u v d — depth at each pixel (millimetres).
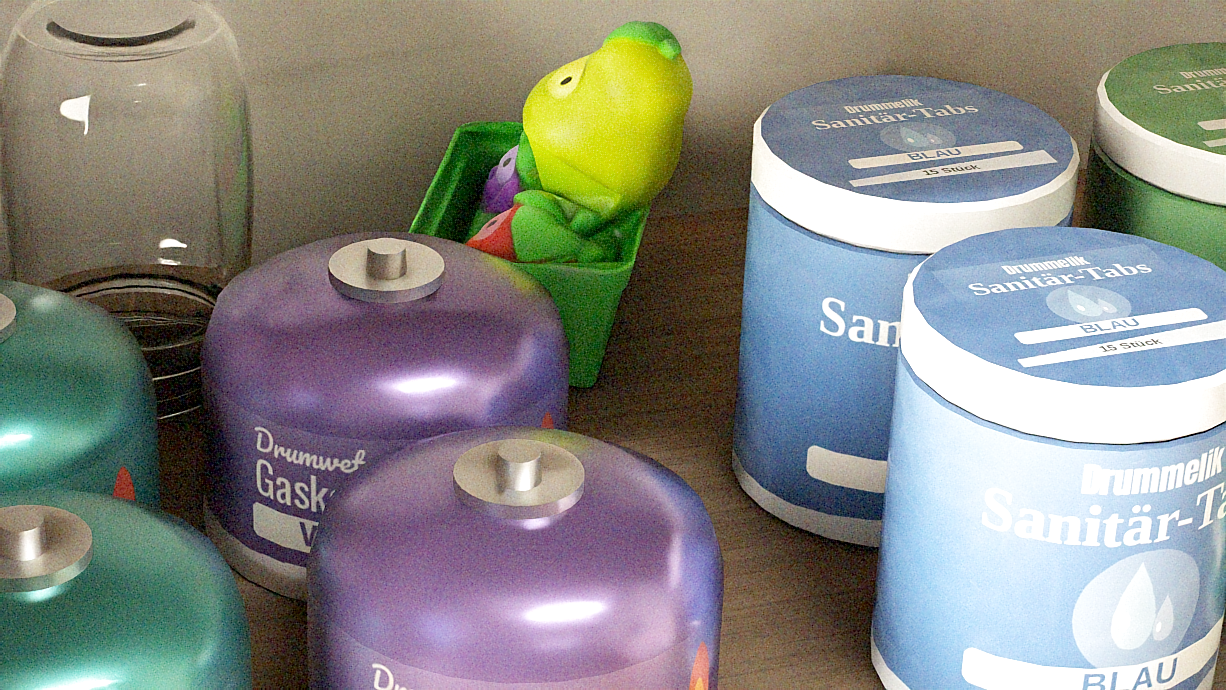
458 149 1026
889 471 803
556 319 863
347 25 1032
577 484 749
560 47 1063
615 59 949
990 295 782
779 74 1099
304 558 843
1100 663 777
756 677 826
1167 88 913
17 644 687
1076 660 776
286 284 854
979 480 762
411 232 957
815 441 876
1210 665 807
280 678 816
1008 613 774
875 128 877
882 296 845
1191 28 1151
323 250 874
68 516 725
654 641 730
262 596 853
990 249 807
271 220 1057
